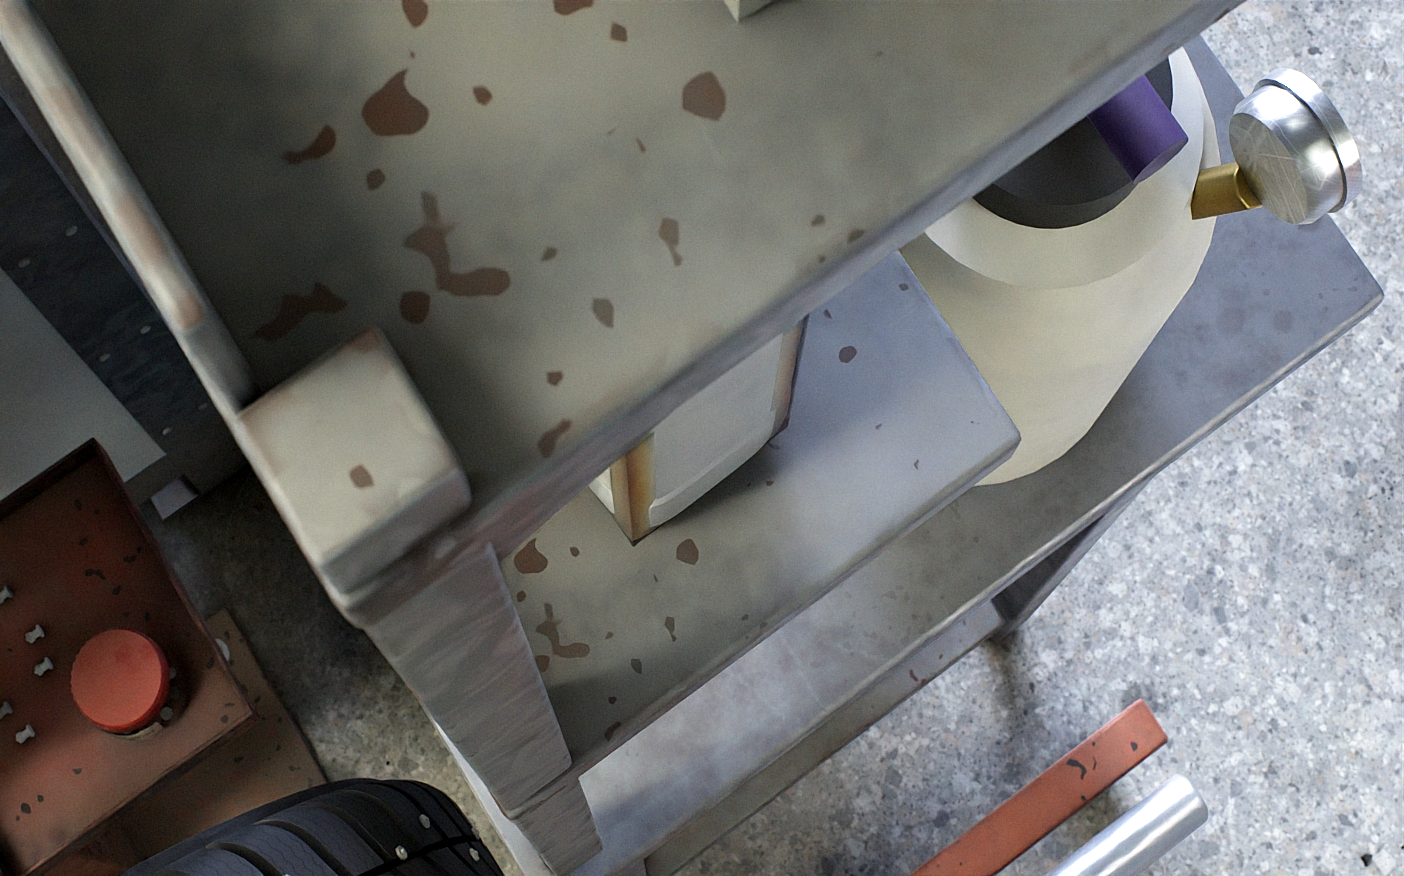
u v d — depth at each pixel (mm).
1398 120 2045
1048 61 334
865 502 657
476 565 351
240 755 1891
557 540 653
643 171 329
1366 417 1982
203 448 1845
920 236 821
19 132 1238
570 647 646
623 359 323
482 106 331
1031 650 1932
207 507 1948
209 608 1928
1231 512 1961
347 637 1925
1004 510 1036
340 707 1911
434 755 1904
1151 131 741
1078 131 790
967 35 335
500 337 323
